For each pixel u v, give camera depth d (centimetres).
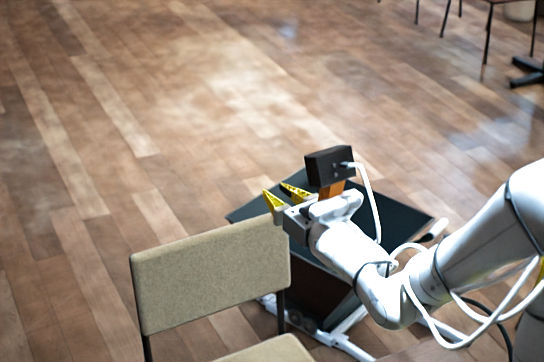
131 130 390.6
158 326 179.7
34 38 494.4
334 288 240.3
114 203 334.7
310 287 251.2
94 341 262.5
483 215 81.2
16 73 447.6
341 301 244.7
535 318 82.3
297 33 508.5
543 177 74.0
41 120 398.1
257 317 275.6
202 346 262.4
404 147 382.5
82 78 442.5
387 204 271.3
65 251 304.9
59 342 261.3
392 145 383.9
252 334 268.1
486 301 284.8
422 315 102.6
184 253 176.3
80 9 541.7
